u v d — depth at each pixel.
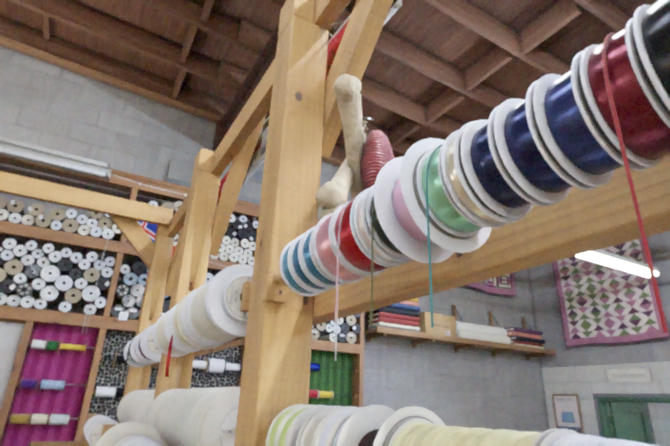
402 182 0.387
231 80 4.487
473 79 4.244
